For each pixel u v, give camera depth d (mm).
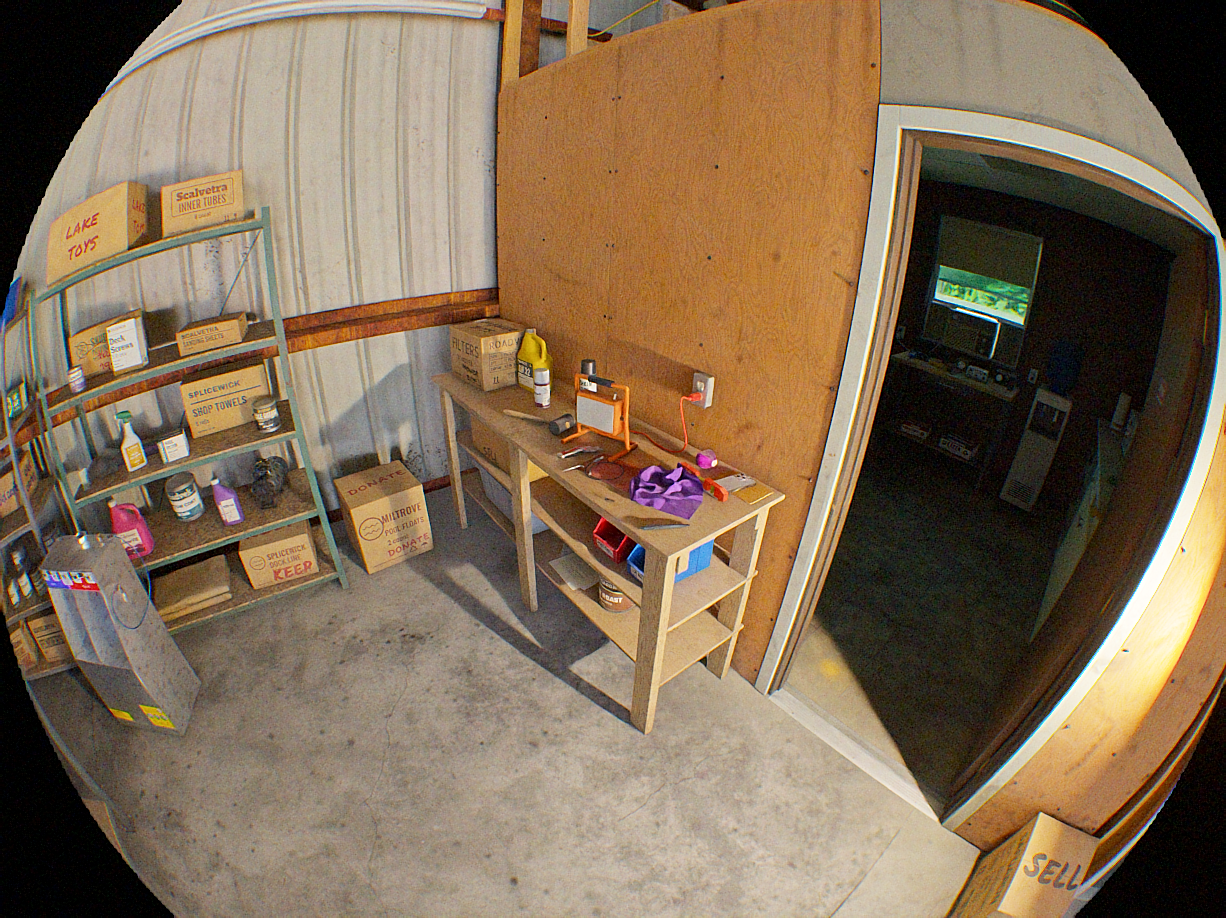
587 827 1368
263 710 1567
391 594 2286
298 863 1056
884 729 1687
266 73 1551
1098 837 725
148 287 1631
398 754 1532
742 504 1479
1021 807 1004
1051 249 2744
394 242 2432
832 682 1924
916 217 3572
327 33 1634
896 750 1592
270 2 1166
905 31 794
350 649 1942
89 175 1059
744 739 1691
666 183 1570
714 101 1307
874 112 962
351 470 2795
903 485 3524
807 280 1284
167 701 1294
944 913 943
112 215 1017
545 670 1964
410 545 2517
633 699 1689
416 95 2119
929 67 800
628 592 1602
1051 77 569
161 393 1878
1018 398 3327
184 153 1487
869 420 1329
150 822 888
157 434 1917
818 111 1074
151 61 948
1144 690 688
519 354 2243
